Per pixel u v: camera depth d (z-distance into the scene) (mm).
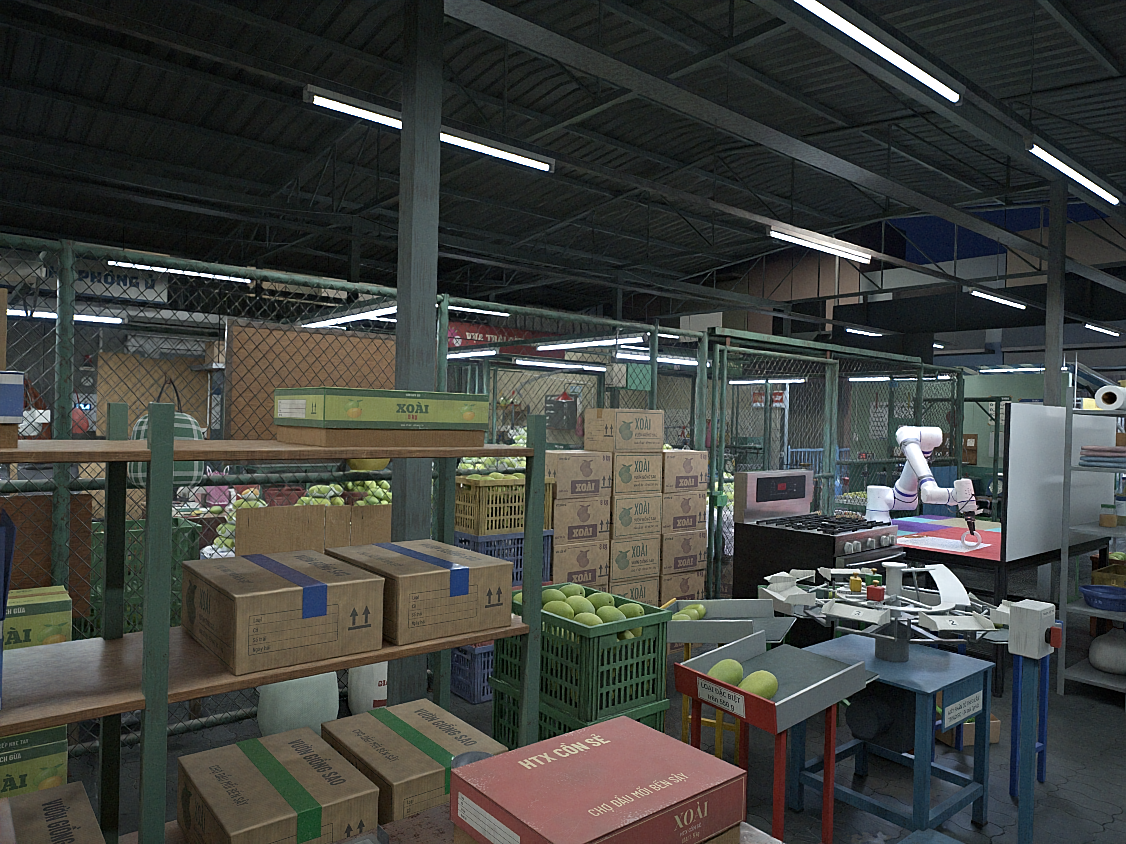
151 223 11829
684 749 1373
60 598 2811
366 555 1837
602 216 12401
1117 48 6176
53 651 1523
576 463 4349
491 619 1767
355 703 3623
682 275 15906
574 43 3681
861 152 9593
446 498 2125
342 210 11608
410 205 2542
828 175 10447
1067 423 4337
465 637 1701
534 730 1827
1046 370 6385
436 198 2585
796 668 2639
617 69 3941
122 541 1622
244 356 3494
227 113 8559
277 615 1452
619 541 4583
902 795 3102
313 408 1597
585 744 1382
